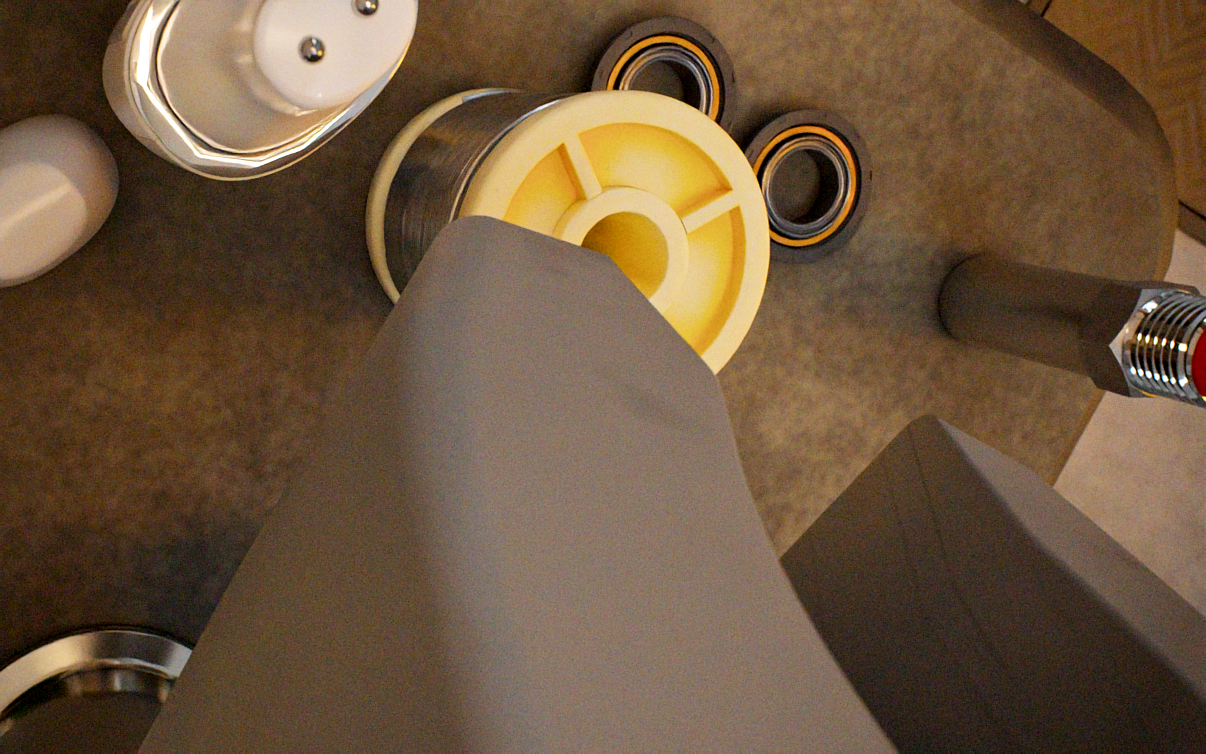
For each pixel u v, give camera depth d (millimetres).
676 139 208
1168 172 323
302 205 257
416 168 236
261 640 89
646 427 86
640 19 270
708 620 69
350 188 259
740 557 76
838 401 300
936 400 308
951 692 110
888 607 120
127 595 261
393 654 66
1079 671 100
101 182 214
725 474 85
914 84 291
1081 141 306
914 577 118
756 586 74
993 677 107
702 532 76
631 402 89
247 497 264
